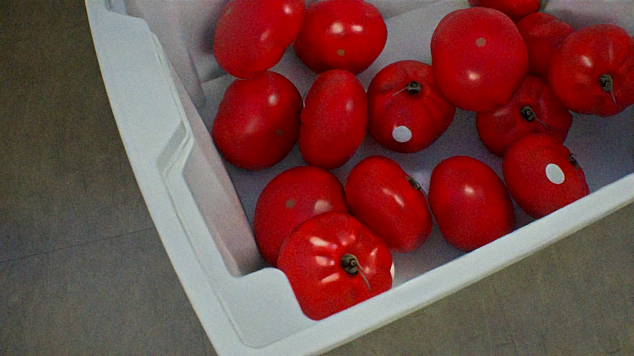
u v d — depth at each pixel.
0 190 0.607
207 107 0.651
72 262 0.576
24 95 0.659
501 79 0.538
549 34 0.589
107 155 0.628
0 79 0.668
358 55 0.612
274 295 0.313
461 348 0.551
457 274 0.298
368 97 0.605
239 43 0.513
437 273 0.298
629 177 0.324
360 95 0.555
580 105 0.546
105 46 0.354
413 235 0.512
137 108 0.335
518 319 0.564
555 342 0.554
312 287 0.442
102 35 0.357
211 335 0.282
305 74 0.673
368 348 0.550
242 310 0.309
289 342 0.282
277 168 0.622
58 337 0.543
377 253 0.476
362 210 0.507
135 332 0.549
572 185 0.497
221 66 0.544
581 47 0.515
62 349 0.538
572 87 0.535
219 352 0.279
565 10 0.633
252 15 0.509
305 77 0.671
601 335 0.558
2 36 0.696
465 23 0.547
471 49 0.538
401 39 0.698
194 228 0.328
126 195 0.609
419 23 0.709
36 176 0.615
